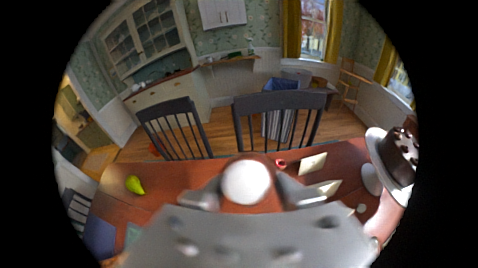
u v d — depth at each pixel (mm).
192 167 338
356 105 1370
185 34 917
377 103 867
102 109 1186
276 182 90
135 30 646
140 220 215
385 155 116
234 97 338
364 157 240
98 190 281
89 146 1929
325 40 1084
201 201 54
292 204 52
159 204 256
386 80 546
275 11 848
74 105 1027
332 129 1280
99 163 1493
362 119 1275
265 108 377
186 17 859
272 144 1279
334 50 1001
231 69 1543
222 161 341
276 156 324
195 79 1293
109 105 1356
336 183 184
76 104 1058
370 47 602
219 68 1521
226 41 1215
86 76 683
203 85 1621
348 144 295
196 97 1394
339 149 292
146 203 256
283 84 1140
